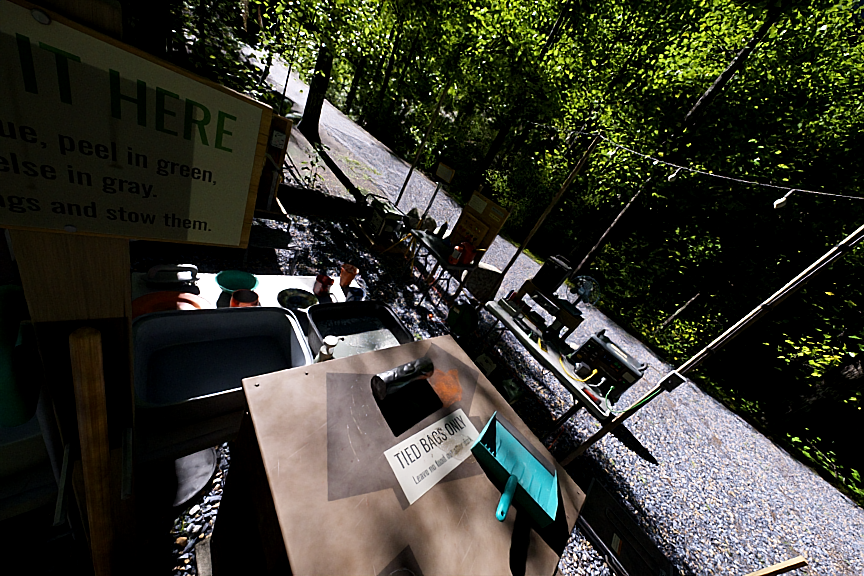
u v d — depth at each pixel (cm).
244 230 34.5
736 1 762.6
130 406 41.5
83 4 19.4
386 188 739.2
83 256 27.7
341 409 66.6
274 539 51.9
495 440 81.7
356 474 56.8
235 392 70.9
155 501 106.0
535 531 65.6
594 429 295.7
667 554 207.3
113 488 49.9
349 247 360.2
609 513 202.0
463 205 1196.7
